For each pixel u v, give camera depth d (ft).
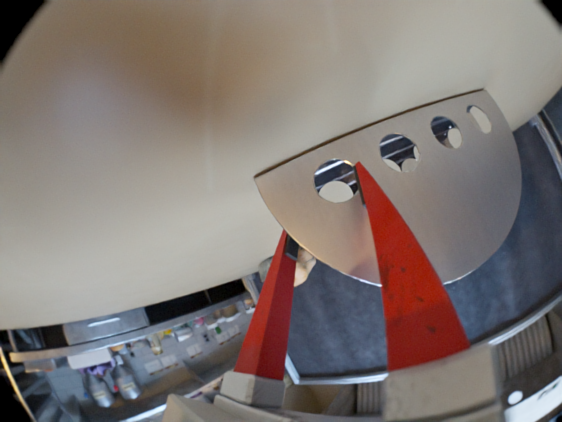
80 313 0.865
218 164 0.290
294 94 0.217
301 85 0.206
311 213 0.337
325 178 0.457
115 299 0.894
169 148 0.209
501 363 2.116
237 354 5.177
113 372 2.271
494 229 0.264
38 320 0.502
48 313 0.498
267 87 0.192
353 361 2.504
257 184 0.363
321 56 0.171
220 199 0.400
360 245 0.314
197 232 0.515
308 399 5.985
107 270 0.447
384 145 0.442
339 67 0.193
